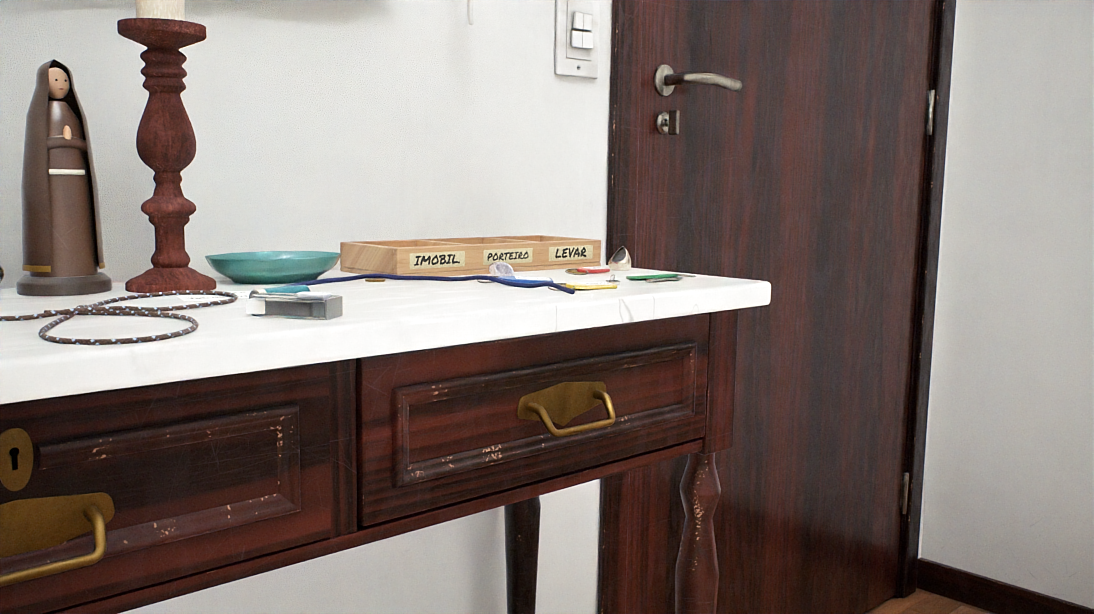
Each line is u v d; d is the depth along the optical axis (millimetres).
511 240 1147
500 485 833
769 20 1633
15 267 894
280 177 1063
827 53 1761
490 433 819
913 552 2181
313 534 713
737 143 1610
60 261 825
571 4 1312
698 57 1519
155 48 841
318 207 1098
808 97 1735
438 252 1019
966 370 2126
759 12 1612
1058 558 2018
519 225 1304
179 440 633
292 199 1075
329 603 1165
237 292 860
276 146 1055
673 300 923
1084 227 1932
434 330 736
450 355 781
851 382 1945
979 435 2117
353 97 1113
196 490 648
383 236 1160
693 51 1509
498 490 833
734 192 1618
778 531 1822
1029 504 2052
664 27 1458
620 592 1507
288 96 1059
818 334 1842
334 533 731
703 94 1537
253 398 669
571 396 878
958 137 2098
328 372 707
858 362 1955
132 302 787
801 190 1752
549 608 1423
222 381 652
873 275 1958
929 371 2138
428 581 1264
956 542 2173
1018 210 2021
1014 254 2034
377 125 1138
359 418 734
